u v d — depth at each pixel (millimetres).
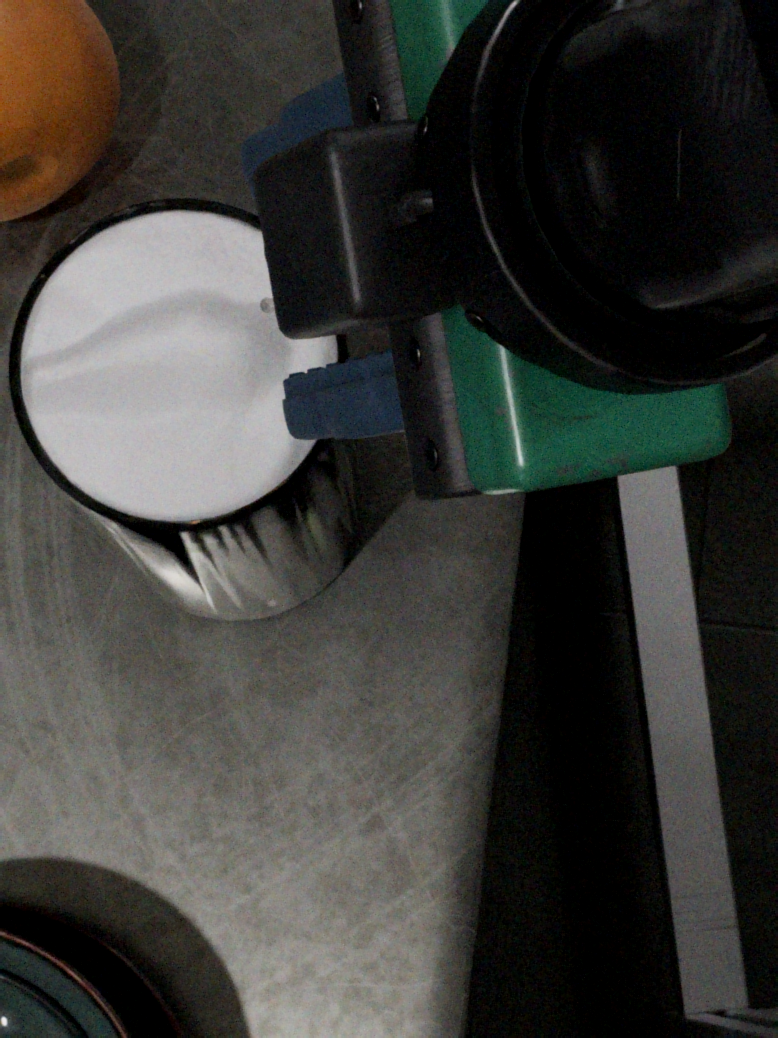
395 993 589
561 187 298
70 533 610
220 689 602
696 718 1357
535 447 333
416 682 601
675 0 276
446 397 348
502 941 1477
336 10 360
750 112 274
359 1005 589
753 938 1473
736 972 1333
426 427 356
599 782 1491
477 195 304
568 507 1520
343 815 596
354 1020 588
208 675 603
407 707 600
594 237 297
